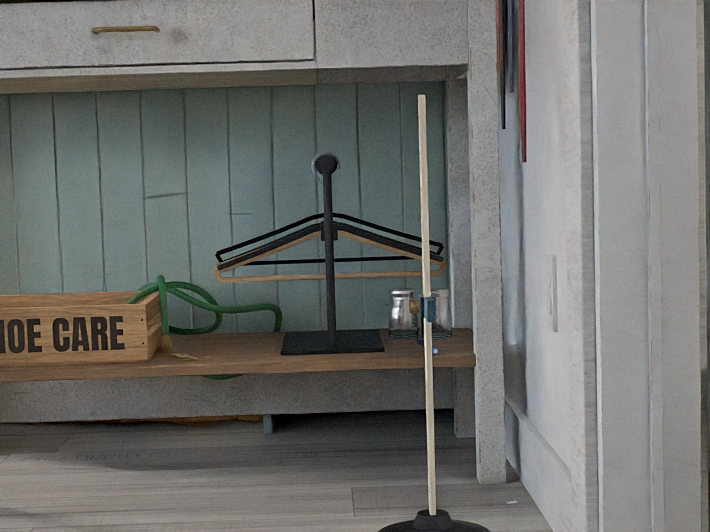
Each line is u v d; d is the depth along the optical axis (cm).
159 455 246.8
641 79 154.5
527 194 209.8
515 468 223.8
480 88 211.6
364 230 240.2
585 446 160.5
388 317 240.2
